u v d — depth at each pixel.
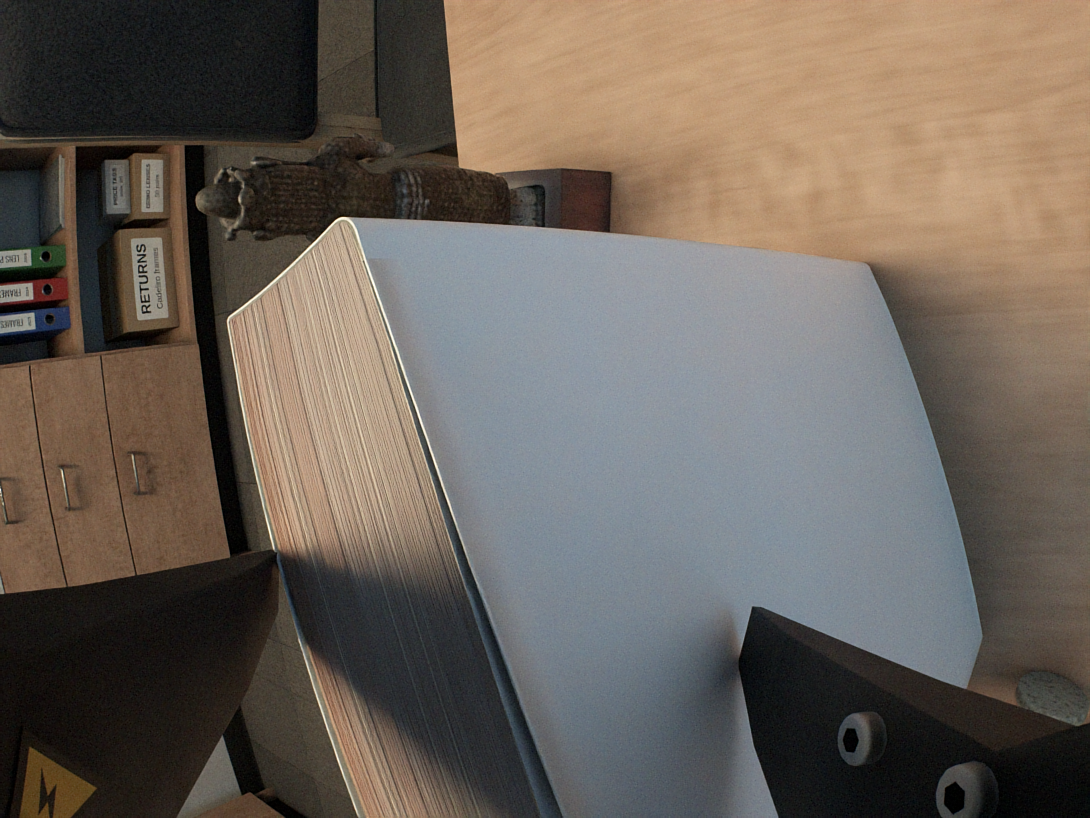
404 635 0.087
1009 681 0.236
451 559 0.080
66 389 1.666
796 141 0.267
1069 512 0.218
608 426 0.103
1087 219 0.201
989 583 0.241
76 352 1.728
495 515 0.082
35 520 1.583
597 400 0.103
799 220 0.272
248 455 2.056
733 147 0.284
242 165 1.893
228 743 2.382
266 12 0.672
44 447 1.613
